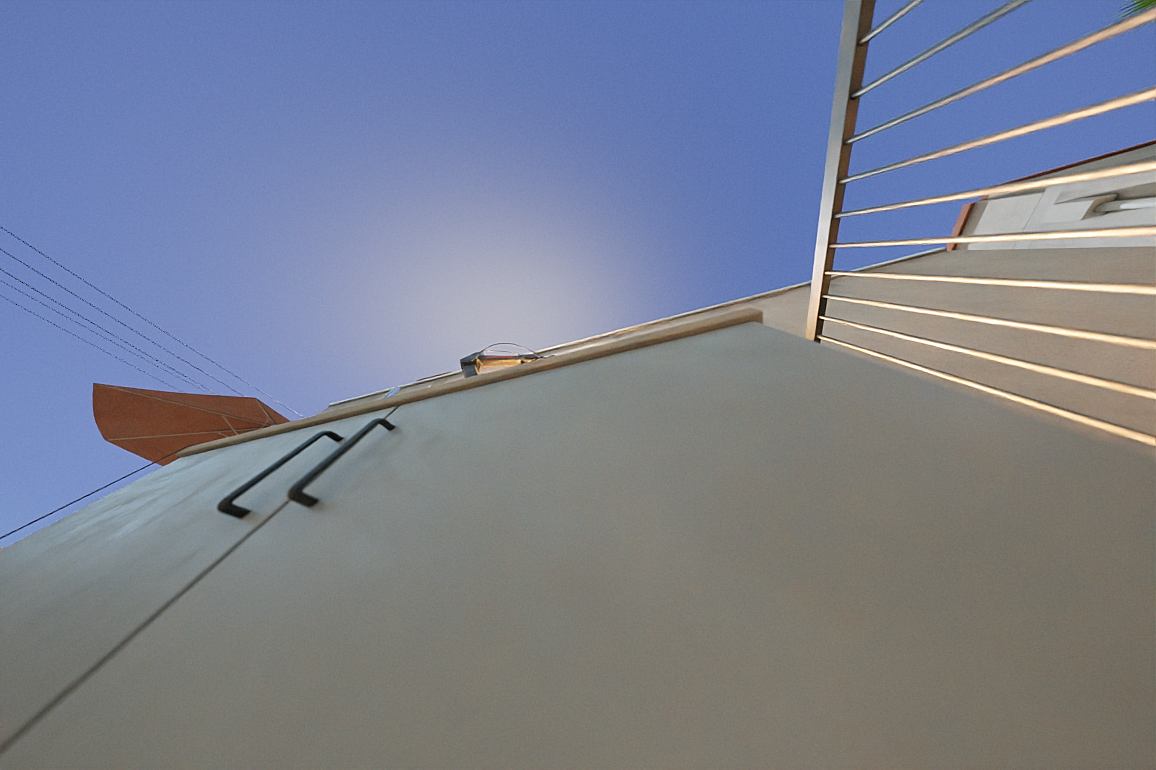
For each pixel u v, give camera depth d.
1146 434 0.351
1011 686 0.098
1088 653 0.099
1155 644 0.097
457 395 0.552
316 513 0.321
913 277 0.517
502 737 0.122
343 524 0.288
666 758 0.105
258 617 0.215
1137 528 0.123
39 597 0.329
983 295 1.018
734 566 0.155
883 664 0.110
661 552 0.172
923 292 1.171
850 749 0.096
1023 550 0.128
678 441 0.256
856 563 0.141
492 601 0.175
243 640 0.201
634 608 0.150
